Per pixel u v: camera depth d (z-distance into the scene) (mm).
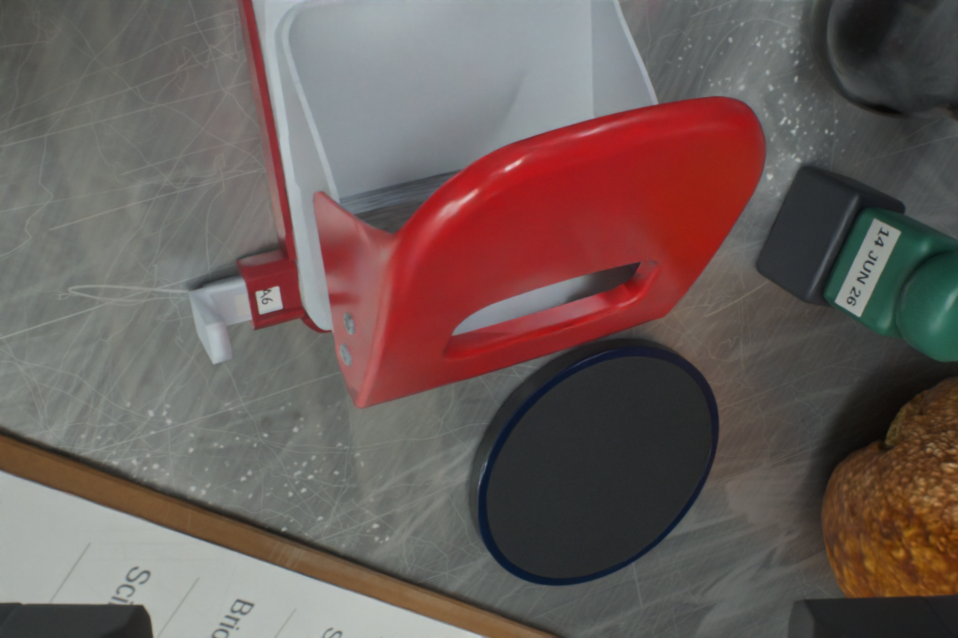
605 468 407
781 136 386
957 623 85
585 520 414
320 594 380
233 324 328
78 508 327
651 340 401
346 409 358
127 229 302
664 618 472
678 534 453
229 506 355
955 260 341
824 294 380
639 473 415
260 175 312
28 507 320
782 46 368
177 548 347
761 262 402
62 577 335
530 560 411
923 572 385
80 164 290
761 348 427
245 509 358
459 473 390
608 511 417
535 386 379
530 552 409
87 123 286
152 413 329
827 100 387
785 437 455
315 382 348
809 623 88
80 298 305
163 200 303
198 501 349
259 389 341
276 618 376
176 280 315
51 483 321
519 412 377
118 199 298
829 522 445
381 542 388
